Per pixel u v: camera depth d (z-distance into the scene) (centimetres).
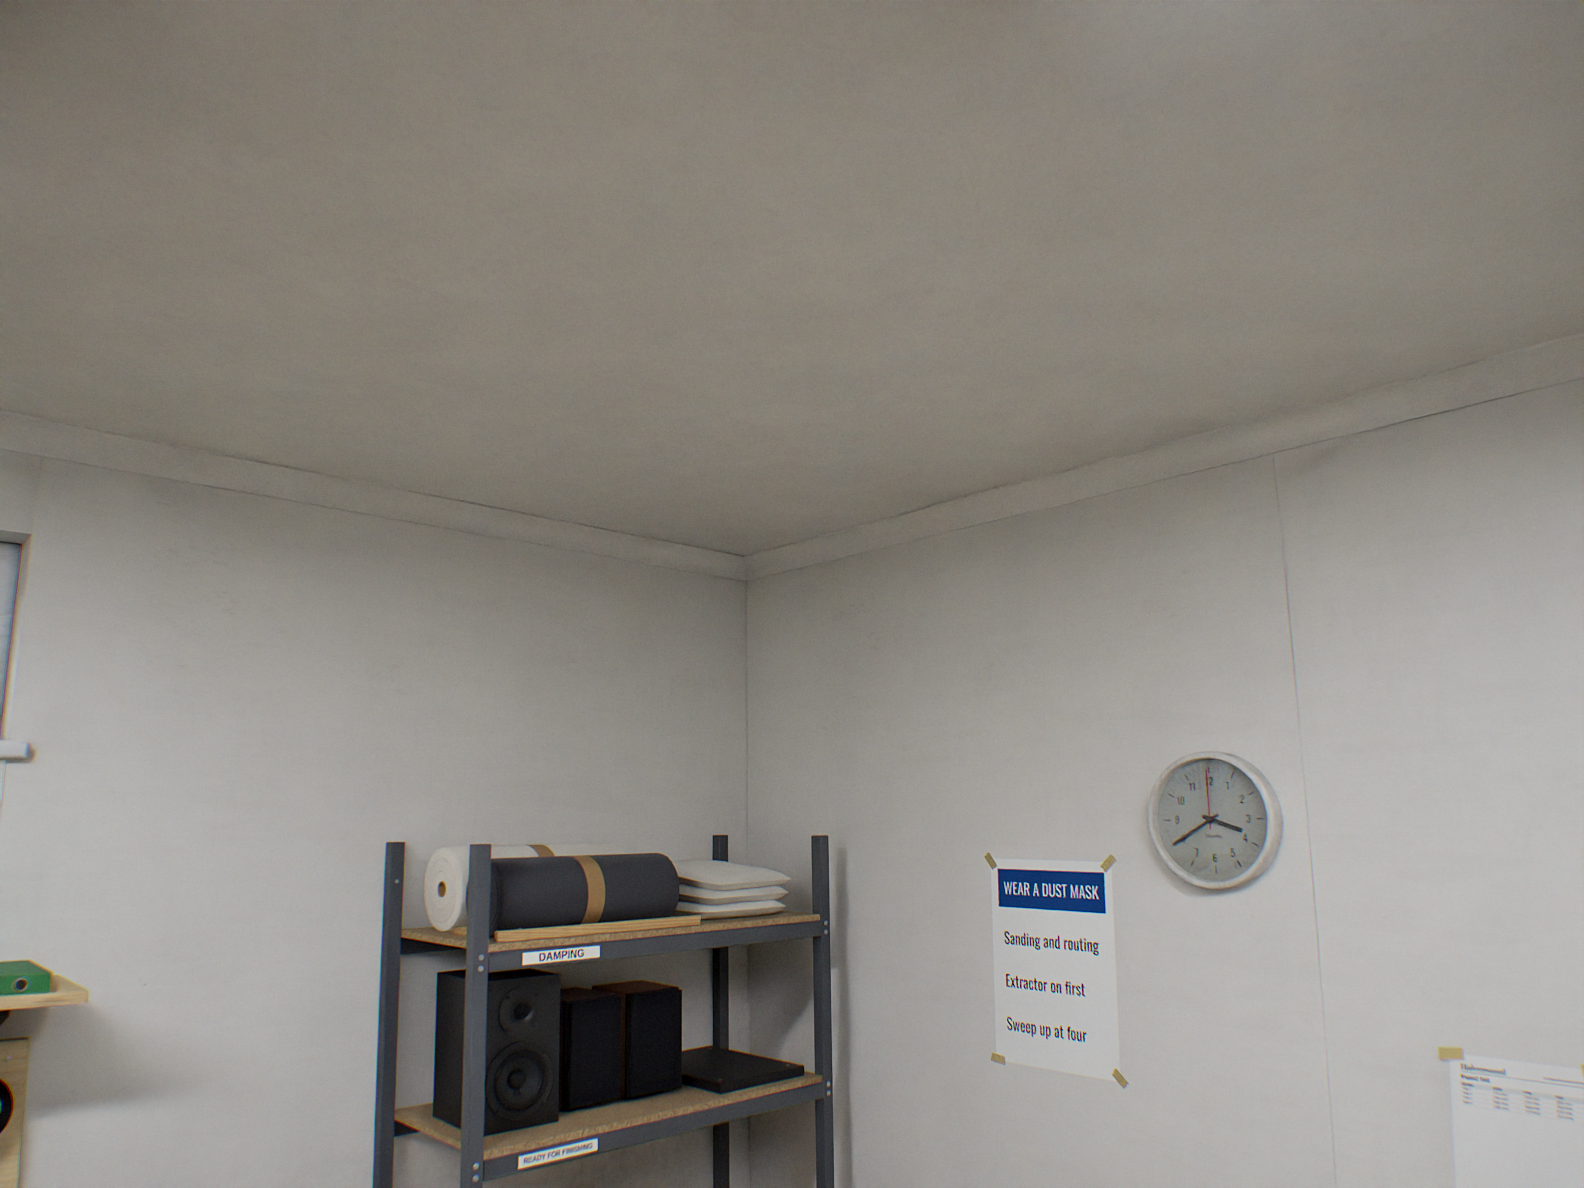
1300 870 193.9
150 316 155.8
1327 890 190.1
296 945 216.2
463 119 113.4
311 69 104.9
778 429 207.5
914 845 258.0
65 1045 186.8
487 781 249.9
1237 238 139.4
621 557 284.0
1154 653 219.8
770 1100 241.2
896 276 149.0
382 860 230.7
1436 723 180.8
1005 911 237.5
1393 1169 176.5
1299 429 202.3
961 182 126.7
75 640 197.4
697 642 297.8
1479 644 177.5
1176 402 195.9
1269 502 206.3
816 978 258.1
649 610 288.4
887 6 98.3
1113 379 185.3
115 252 137.8
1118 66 106.6
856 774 274.0
